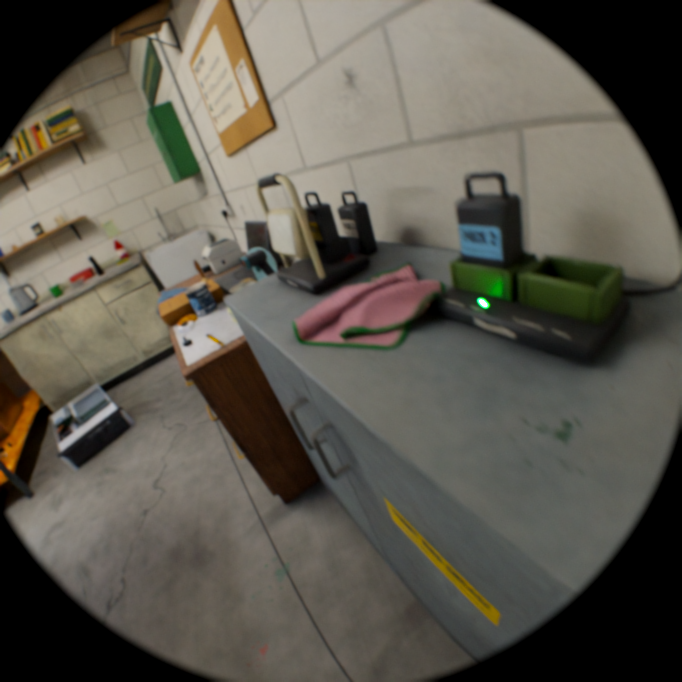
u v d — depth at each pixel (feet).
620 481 0.640
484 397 1.001
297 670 2.534
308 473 4.236
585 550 0.558
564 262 1.131
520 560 0.611
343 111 2.303
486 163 1.626
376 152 2.271
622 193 1.148
